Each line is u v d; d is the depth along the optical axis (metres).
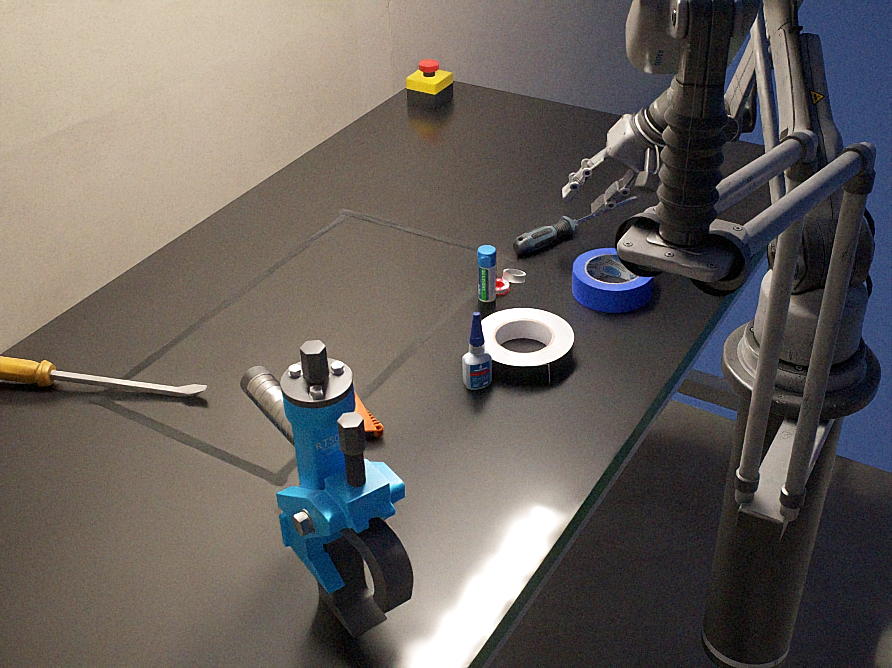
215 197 2.041
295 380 0.976
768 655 1.409
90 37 1.684
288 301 1.599
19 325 1.730
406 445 1.333
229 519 1.238
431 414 1.379
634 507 2.288
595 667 1.961
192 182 1.976
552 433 1.343
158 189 1.908
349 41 2.255
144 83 1.808
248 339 1.524
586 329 1.520
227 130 2.016
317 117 2.238
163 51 1.823
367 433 1.335
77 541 1.216
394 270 1.660
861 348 1.172
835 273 0.881
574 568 2.155
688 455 2.414
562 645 2.003
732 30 0.555
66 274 1.783
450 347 1.495
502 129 2.056
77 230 1.776
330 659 1.076
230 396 1.421
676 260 0.615
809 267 1.084
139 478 1.298
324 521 0.972
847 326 1.118
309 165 1.957
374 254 1.700
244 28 1.975
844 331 1.121
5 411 1.408
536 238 1.676
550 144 1.998
